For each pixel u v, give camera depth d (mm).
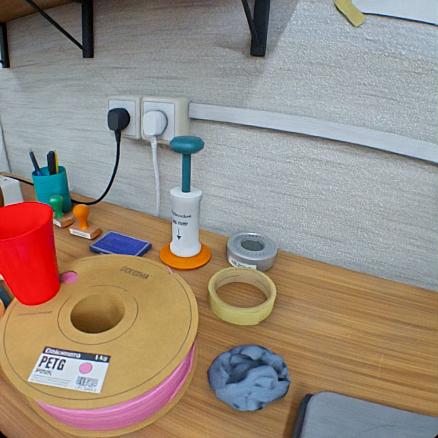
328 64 371
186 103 464
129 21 456
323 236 491
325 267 452
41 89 615
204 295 378
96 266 314
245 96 441
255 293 388
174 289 293
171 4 415
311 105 407
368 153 402
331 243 490
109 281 294
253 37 362
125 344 224
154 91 500
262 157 475
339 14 333
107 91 541
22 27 558
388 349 300
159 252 460
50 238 239
